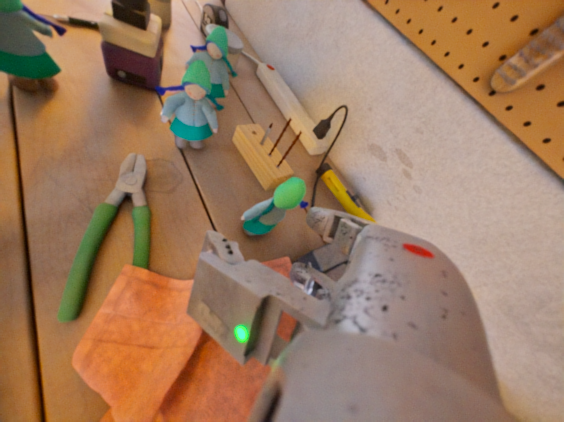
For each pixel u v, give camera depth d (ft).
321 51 1.379
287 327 0.732
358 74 1.222
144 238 0.643
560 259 0.784
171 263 0.681
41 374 0.473
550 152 0.704
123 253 0.637
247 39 1.962
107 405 0.473
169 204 0.781
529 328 0.892
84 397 0.465
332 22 1.276
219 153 1.027
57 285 0.537
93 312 0.541
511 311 0.925
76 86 0.864
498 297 0.949
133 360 0.512
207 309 0.253
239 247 0.817
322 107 1.471
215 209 0.856
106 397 0.456
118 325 0.521
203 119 0.848
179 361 0.467
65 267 0.562
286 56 1.628
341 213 0.504
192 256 0.721
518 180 0.823
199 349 0.569
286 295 0.232
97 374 0.463
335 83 1.351
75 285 0.521
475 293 1.013
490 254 0.938
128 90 0.977
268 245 0.880
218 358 0.544
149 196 0.763
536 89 0.698
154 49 0.897
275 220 0.749
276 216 0.730
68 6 1.089
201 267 0.265
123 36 0.834
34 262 0.540
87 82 0.898
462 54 0.817
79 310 0.511
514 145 0.811
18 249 0.540
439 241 1.085
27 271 0.533
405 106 1.071
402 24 0.946
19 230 0.560
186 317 0.570
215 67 1.009
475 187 0.928
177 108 0.781
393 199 1.223
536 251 0.827
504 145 0.832
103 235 0.613
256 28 1.829
